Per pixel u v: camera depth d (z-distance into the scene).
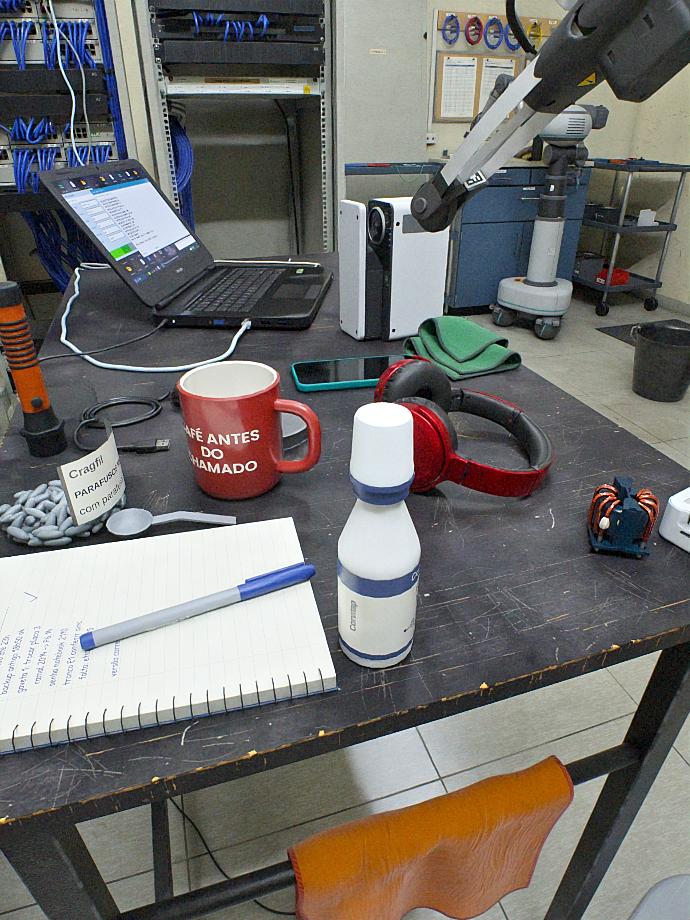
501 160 0.443
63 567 0.380
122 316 0.916
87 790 0.262
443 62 3.110
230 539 0.406
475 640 0.340
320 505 0.461
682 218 3.425
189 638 0.328
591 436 0.561
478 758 1.057
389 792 1.003
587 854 0.639
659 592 0.374
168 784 0.271
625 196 3.150
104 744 0.282
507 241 3.261
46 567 0.380
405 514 0.287
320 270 1.097
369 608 0.298
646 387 2.416
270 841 0.932
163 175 1.594
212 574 0.375
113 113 1.556
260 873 0.444
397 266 0.748
